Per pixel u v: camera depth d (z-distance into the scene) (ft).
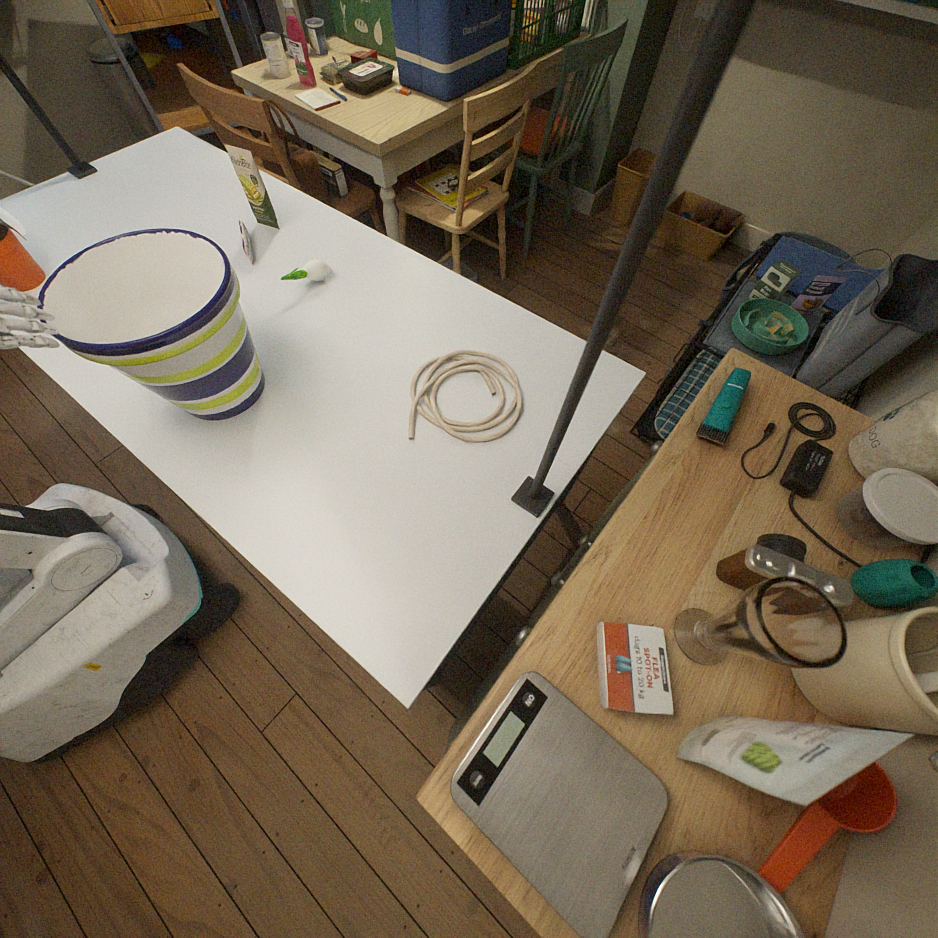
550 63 5.799
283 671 4.173
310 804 3.675
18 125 6.903
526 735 1.576
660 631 1.731
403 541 2.322
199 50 11.440
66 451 5.314
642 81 6.726
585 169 7.588
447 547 2.312
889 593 1.764
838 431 2.377
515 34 5.153
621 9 5.788
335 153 5.178
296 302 3.224
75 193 3.846
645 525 2.070
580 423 2.741
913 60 5.182
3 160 6.995
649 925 1.261
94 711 3.455
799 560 1.790
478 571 2.252
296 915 3.336
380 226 6.118
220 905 3.353
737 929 1.370
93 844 3.511
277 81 5.111
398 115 4.766
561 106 6.840
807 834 1.408
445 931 3.314
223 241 3.562
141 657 3.491
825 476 2.232
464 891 3.429
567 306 6.858
